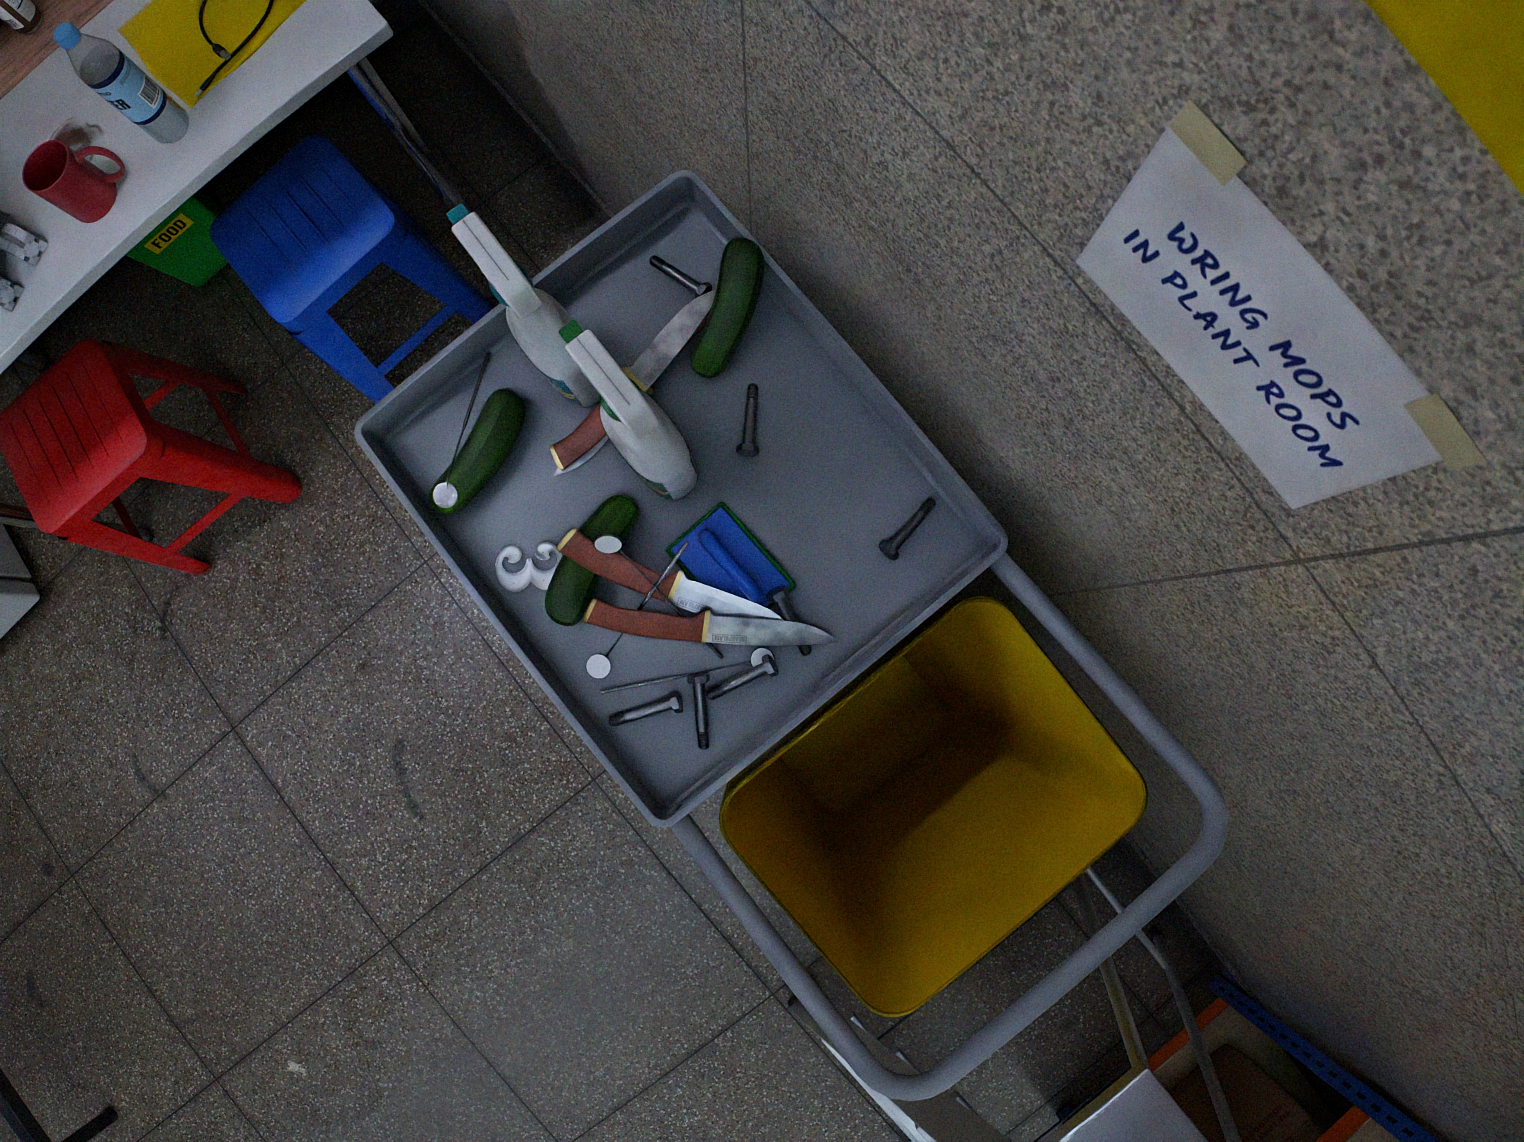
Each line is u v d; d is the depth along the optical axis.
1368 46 0.247
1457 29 0.215
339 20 1.024
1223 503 0.537
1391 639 0.465
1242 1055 1.462
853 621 0.844
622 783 0.779
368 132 1.774
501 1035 1.630
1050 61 0.387
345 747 1.673
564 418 0.858
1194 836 1.154
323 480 1.713
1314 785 0.692
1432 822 0.548
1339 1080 1.191
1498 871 0.505
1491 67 0.214
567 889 1.653
